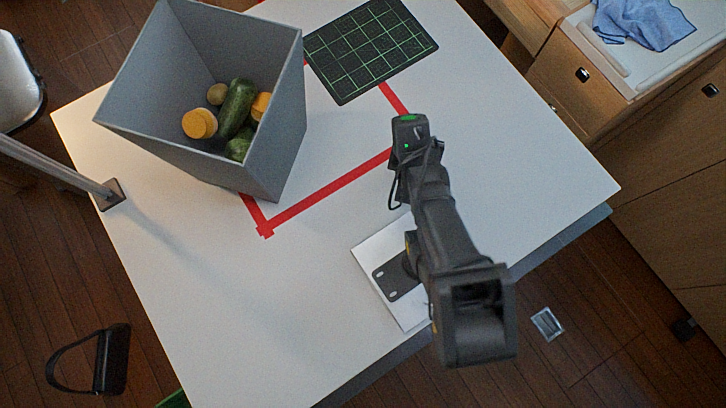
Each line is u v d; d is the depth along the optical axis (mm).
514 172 915
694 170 1185
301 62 712
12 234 1730
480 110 960
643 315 1603
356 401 1531
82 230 1731
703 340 1574
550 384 1538
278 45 701
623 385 1533
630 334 1584
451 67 993
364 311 835
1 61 1297
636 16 883
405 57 1000
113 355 1513
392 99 971
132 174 927
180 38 739
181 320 835
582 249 1679
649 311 1607
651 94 989
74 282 1670
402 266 827
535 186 905
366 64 996
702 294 1414
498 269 456
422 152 655
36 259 1699
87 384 1560
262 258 869
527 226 880
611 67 885
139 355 1587
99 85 1928
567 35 942
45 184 1792
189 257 871
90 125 963
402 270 831
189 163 721
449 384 1543
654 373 1544
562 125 946
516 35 1099
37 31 2019
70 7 2057
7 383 1566
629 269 1653
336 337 822
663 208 1360
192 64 790
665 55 890
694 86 1056
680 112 1127
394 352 815
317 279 855
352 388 798
